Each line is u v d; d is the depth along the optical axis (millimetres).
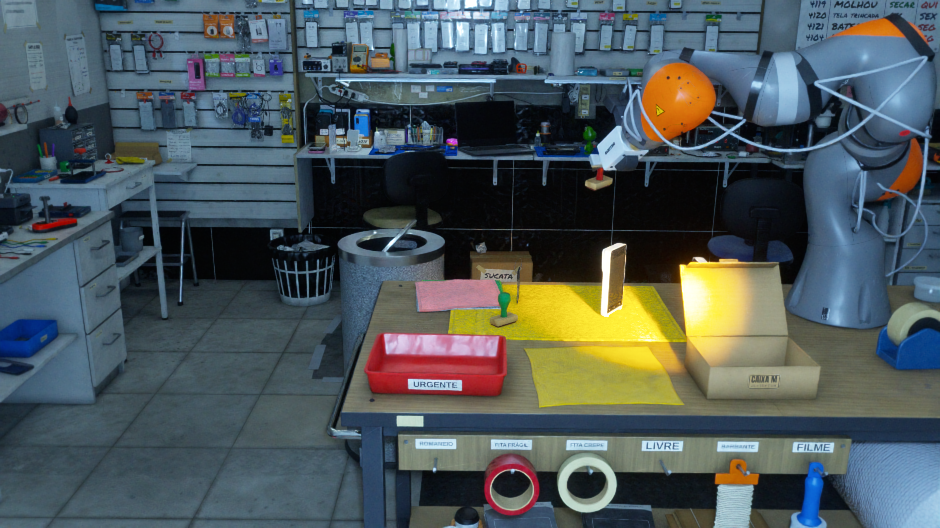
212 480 2905
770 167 4817
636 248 4961
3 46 3588
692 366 1640
